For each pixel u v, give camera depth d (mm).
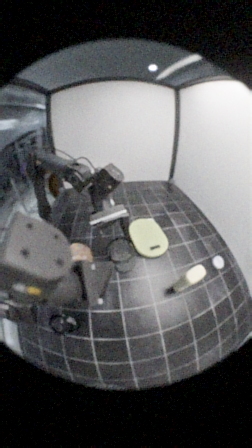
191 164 690
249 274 216
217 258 370
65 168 279
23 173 3589
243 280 235
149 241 473
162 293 313
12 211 2152
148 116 642
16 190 1287
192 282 215
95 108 557
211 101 238
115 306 286
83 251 395
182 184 869
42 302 79
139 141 788
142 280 361
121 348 156
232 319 116
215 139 385
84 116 587
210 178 531
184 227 557
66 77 2542
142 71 3018
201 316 203
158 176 1022
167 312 253
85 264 143
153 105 571
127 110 600
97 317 250
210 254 406
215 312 191
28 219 72
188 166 733
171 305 271
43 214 498
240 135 201
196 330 162
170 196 808
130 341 179
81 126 640
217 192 493
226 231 440
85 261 146
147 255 423
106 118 630
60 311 245
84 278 129
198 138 524
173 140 780
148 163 927
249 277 209
